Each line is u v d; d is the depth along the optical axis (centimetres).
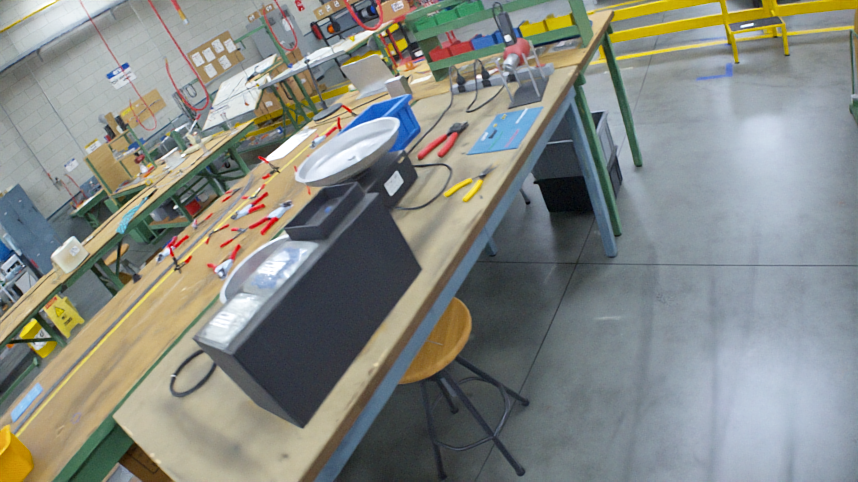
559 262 222.3
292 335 79.8
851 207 157.9
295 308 80.4
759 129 228.1
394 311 97.8
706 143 241.3
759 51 296.7
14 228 591.3
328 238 88.6
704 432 127.1
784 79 253.8
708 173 221.2
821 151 191.1
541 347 186.7
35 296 297.9
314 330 83.4
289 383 79.2
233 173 684.5
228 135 410.7
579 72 167.5
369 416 89.4
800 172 188.6
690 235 195.2
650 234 208.0
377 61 251.3
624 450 136.1
